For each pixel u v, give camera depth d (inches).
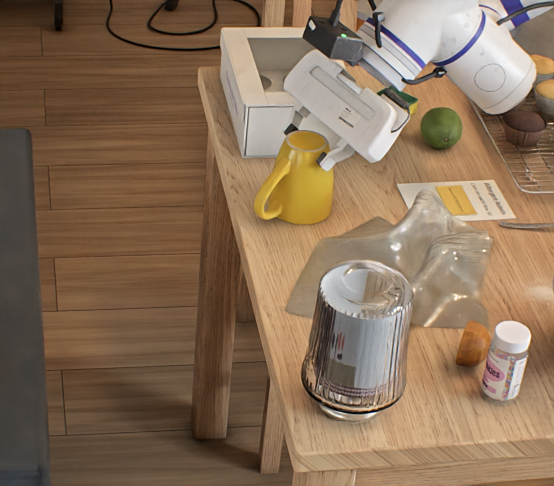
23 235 83.11
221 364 99.53
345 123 72.59
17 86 144.78
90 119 140.34
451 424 62.93
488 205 78.15
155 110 142.82
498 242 75.30
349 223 75.64
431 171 80.75
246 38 85.05
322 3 167.06
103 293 117.10
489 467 65.47
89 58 151.00
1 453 67.84
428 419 63.09
